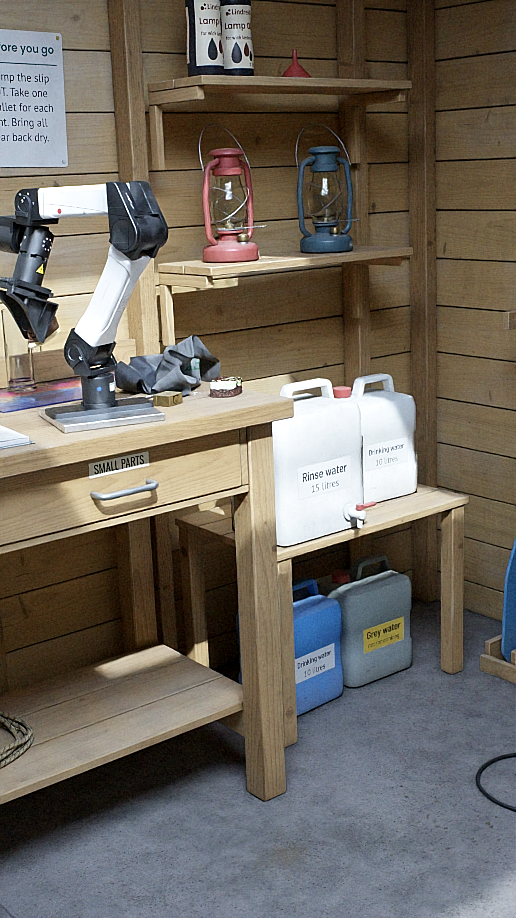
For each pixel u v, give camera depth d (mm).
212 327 2994
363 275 3205
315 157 2876
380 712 2903
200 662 2995
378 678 3079
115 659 2758
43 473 2023
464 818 2412
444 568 3047
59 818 2473
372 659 3047
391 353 3425
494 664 3074
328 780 2587
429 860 2269
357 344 3247
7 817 2484
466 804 2465
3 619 2749
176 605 3074
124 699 2544
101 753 2307
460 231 3290
